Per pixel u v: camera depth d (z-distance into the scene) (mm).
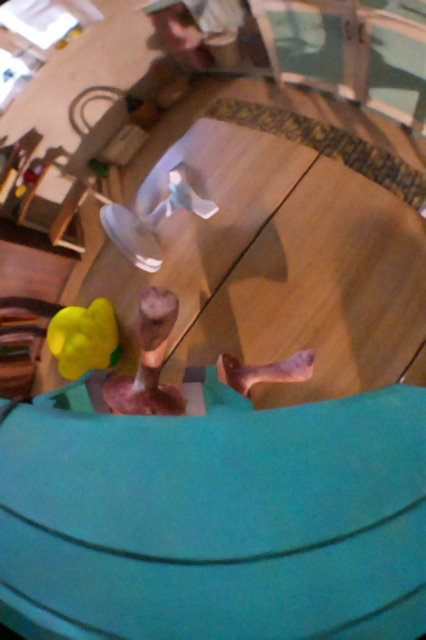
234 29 759
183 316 169
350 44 348
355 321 127
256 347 148
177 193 130
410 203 677
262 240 151
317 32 369
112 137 1221
